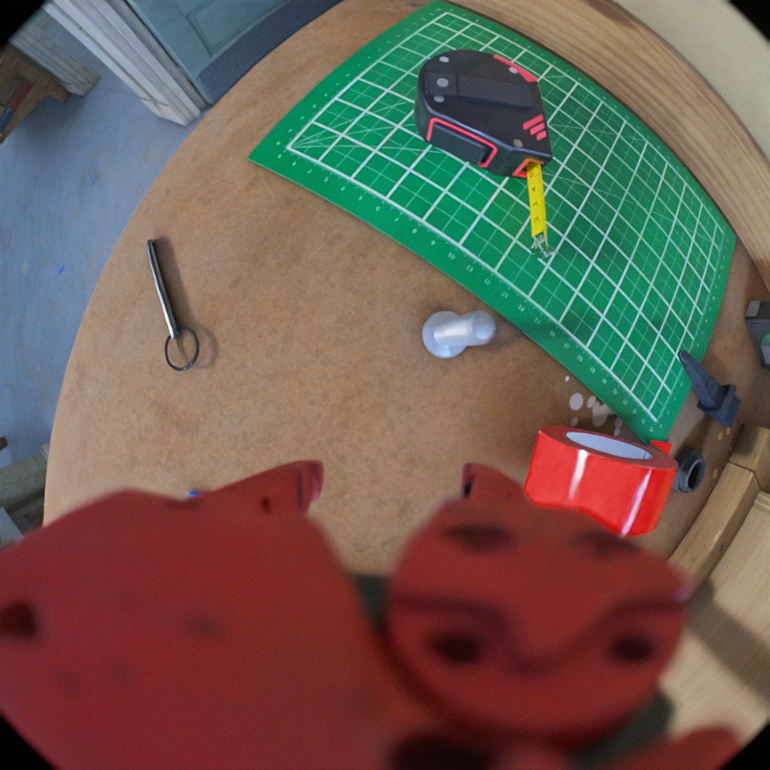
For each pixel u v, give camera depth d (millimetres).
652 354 191
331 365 195
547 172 178
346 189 180
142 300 189
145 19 360
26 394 1076
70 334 1050
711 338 193
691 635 154
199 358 193
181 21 466
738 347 194
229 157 179
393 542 207
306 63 170
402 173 179
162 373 194
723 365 196
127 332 191
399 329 193
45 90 644
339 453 200
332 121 174
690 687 111
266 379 195
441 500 204
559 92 169
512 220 182
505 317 190
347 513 204
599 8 93
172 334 185
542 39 159
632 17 84
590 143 174
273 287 190
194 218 184
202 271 188
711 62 76
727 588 151
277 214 185
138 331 191
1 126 510
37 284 1017
